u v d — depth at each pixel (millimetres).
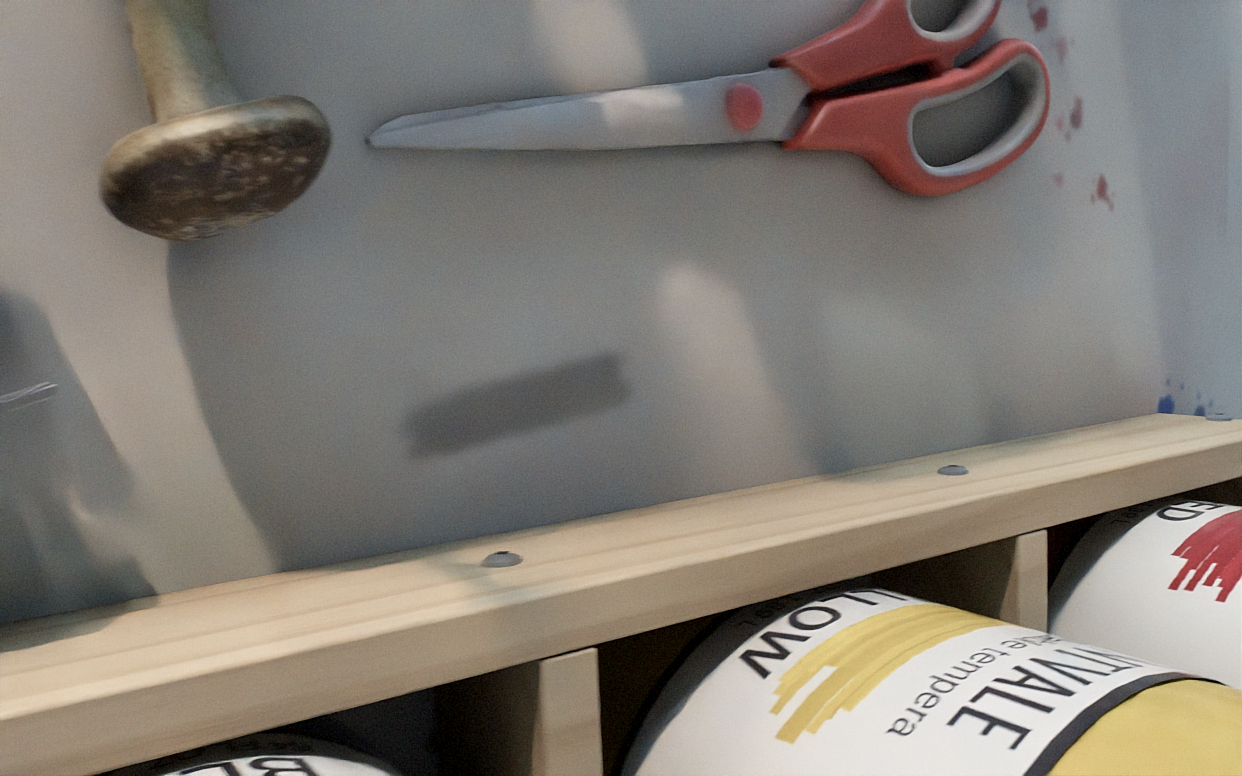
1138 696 177
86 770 155
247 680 167
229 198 182
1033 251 347
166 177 175
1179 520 299
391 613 187
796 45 286
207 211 182
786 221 288
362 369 226
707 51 270
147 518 204
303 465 220
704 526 243
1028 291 347
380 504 230
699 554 218
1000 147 319
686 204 269
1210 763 157
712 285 276
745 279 281
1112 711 174
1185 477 313
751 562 222
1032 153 344
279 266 215
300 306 218
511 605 192
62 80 192
